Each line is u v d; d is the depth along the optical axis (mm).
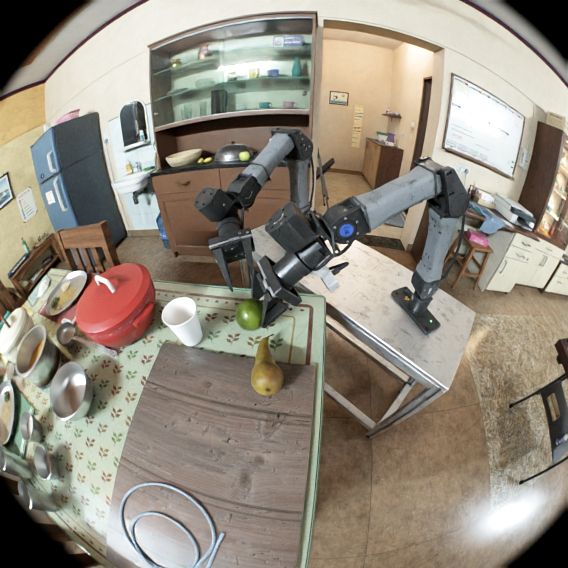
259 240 902
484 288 1699
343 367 1238
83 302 392
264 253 836
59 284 573
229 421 349
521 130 944
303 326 530
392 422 709
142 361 428
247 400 383
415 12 540
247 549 166
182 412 349
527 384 951
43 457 141
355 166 4112
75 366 333
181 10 600
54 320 456
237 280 1762
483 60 639
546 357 1068
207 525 192
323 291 696
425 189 338
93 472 200
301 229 364
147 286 461
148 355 442
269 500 244
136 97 1205
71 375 329
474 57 664
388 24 718
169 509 199
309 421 357
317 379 431
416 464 776
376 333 581
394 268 793
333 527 575
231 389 397
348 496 698
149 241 2223
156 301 569
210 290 609
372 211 357
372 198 362
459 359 502
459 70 837
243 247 501
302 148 585
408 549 396
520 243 1272
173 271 1832
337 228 381
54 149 864
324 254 418
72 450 213
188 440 310
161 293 593
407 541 439
